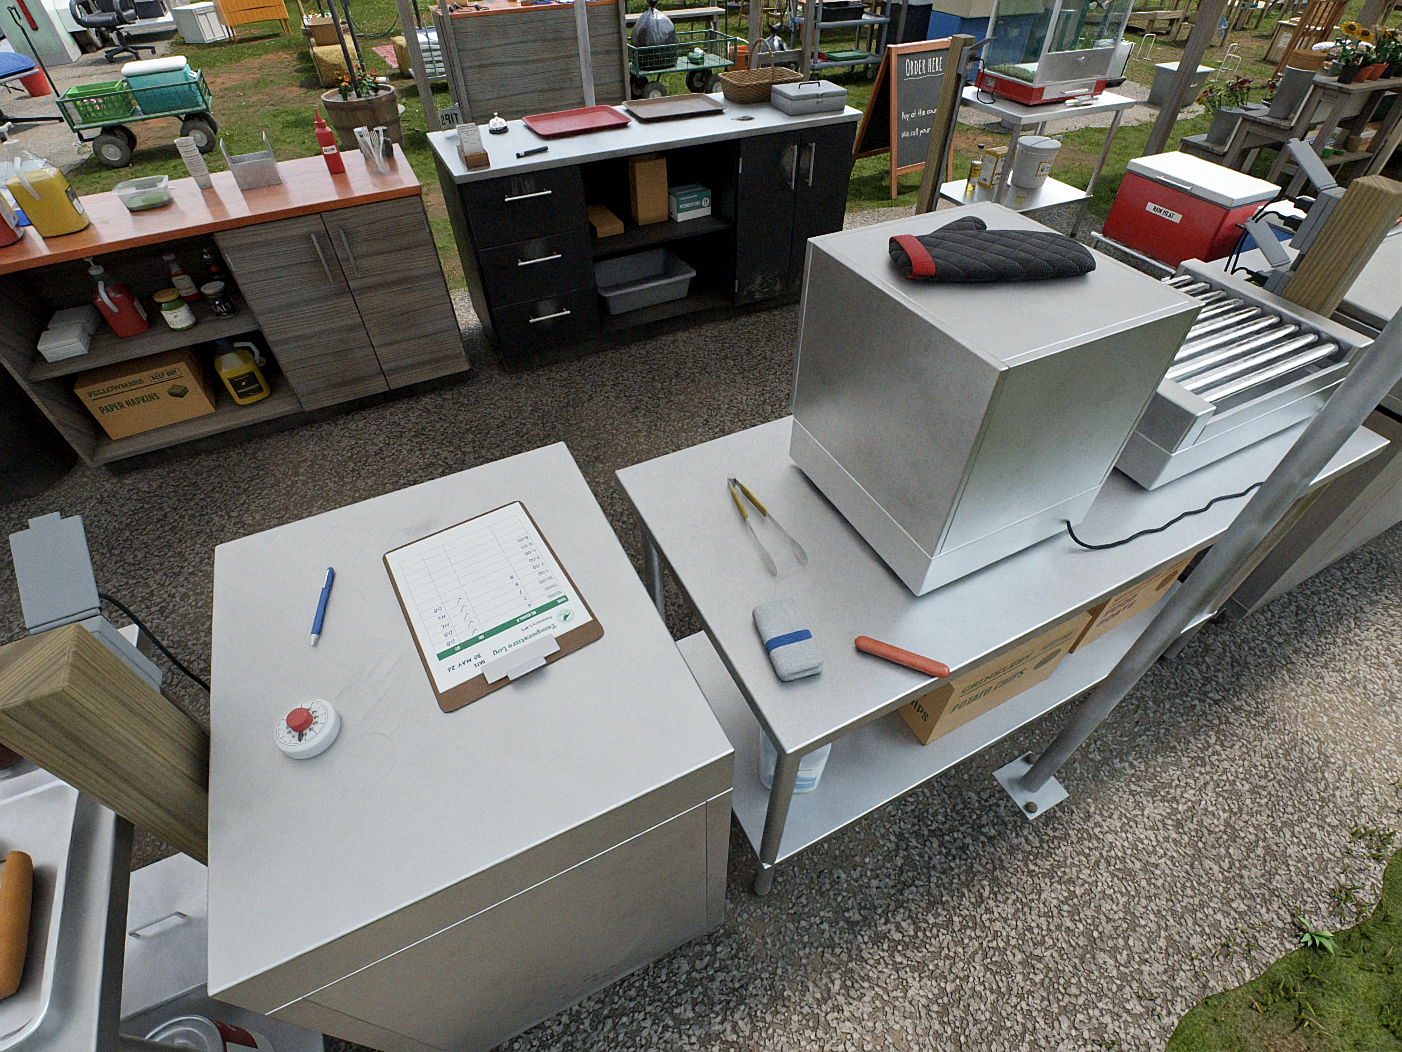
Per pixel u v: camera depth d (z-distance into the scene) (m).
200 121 5.374
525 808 0.736
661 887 1.013
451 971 0.849
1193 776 1.706
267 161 2.312
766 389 2.947
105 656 0.685
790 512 1.190
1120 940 1.446
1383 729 1.787
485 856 0.700
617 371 3.054
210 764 0.771
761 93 2.965
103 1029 0.635
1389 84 3.761
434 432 2.745
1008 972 1.409
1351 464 1.290
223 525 2.373
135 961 1.130
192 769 0.774
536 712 0.819
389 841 0.711
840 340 0.999
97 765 0.684
